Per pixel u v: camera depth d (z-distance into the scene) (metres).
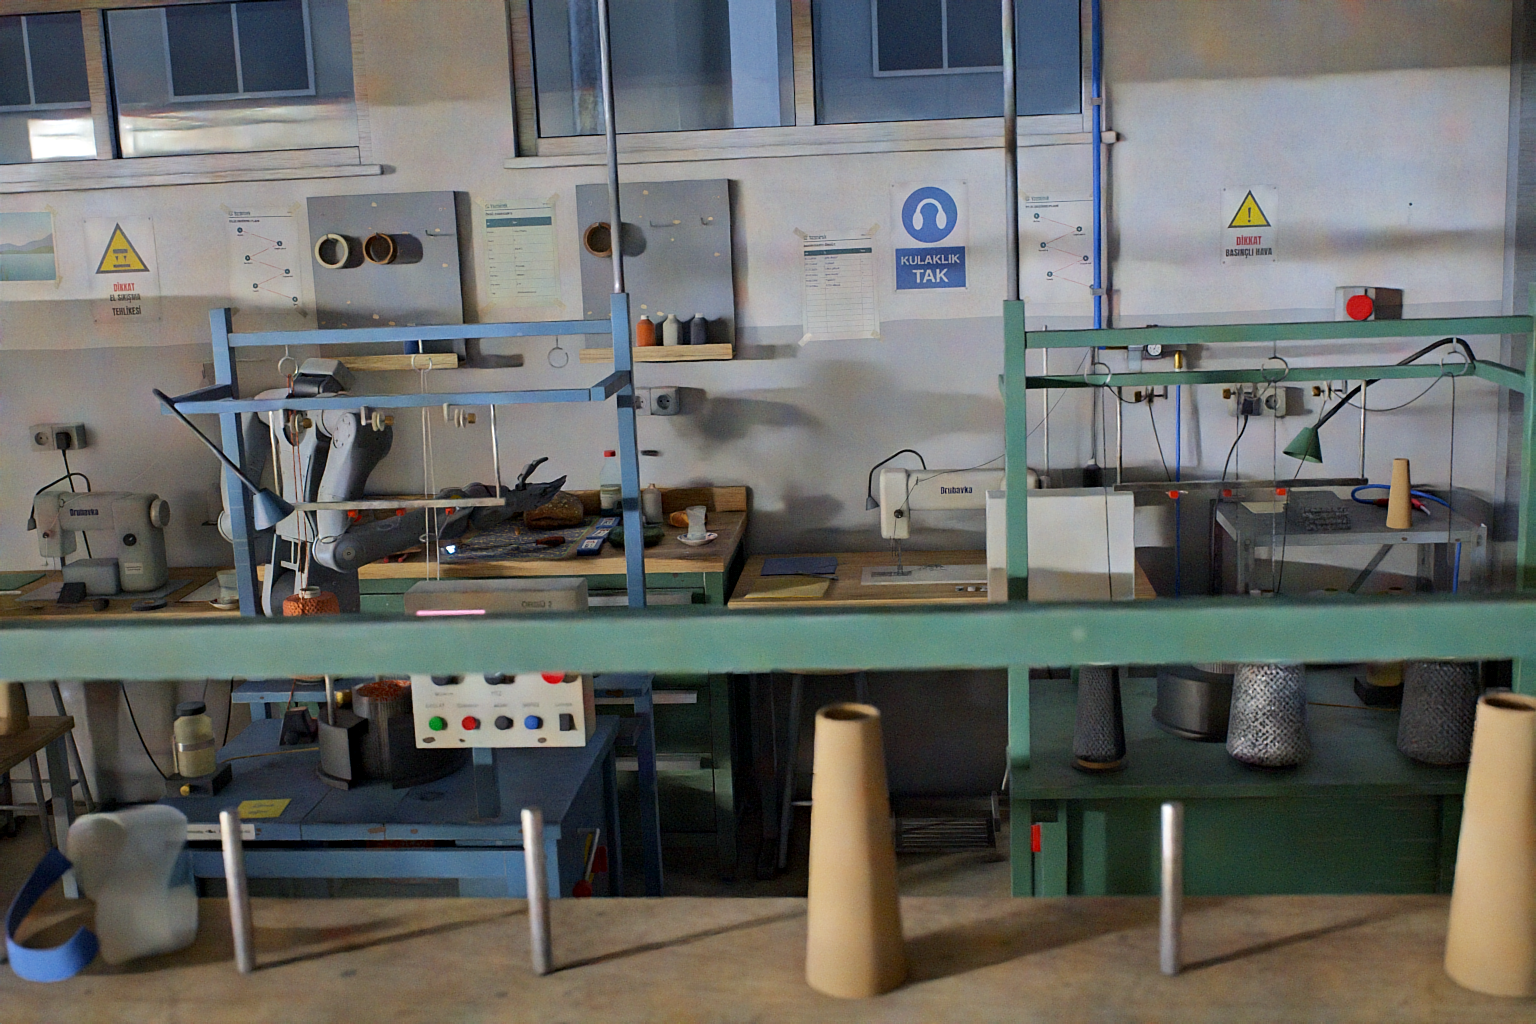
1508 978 0.986
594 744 2.886
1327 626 0.872
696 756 4.323
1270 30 4.394
